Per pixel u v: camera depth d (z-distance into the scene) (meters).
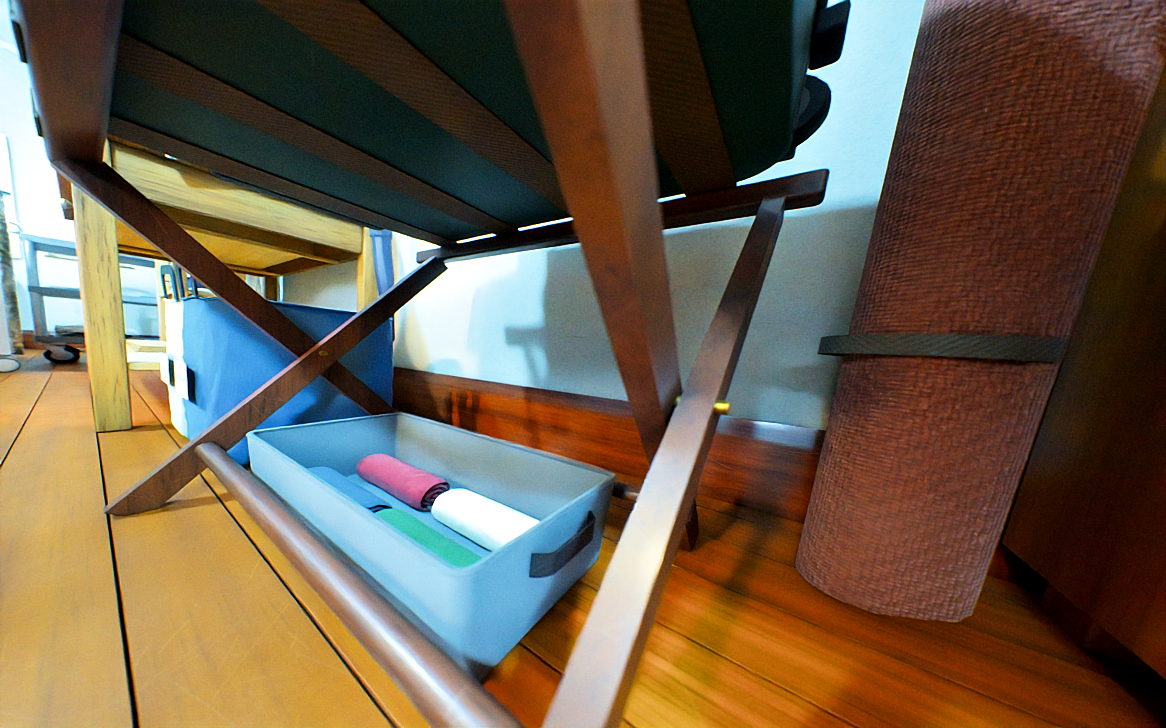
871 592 0.280
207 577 0.283
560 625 0.257
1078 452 0.276
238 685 0.199
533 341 0.719
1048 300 0.229
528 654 0.231
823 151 0.426
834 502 0.303
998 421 0.243
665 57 0.197
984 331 0.240
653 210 0.122
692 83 0.215
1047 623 0.290
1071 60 0.213
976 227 0.235
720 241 0.499
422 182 0.371
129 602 0.253
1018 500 0.329
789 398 0.462
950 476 0.255
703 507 0.477
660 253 0.136
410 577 0.201
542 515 0.386
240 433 0.433
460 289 0.846
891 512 0.270
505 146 0.294
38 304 1.521
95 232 0.592
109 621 0.236
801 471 0.442
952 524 0.258
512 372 0.759
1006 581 0.347
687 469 0.157
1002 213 0.230
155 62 0.224
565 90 0.085
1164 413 0.221
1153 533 0.213
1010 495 0.251
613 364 0.613
